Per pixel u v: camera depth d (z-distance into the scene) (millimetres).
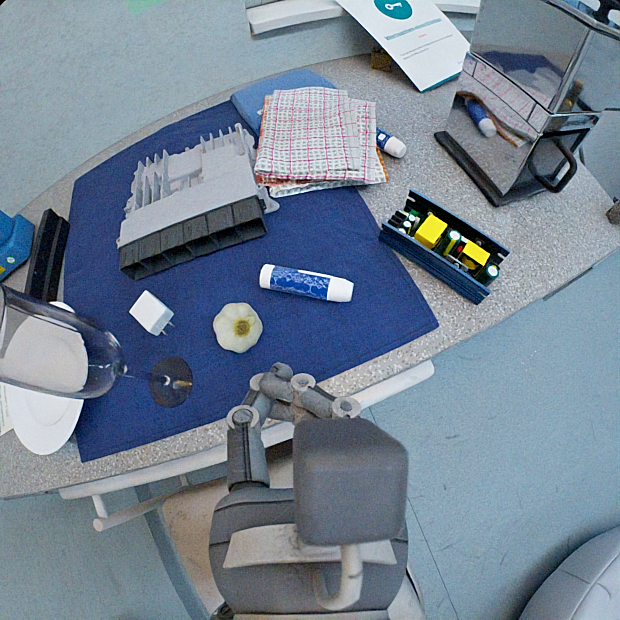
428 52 411
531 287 297
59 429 259
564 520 831
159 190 372
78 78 322
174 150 427
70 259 380
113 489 314
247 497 95
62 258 379
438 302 303
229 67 446
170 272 347
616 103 362
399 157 368
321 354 296
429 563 875
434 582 840
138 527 873
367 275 319
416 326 296
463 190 349
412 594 274
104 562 619
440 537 910
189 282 335
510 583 774
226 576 73
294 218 353
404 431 1073
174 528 309
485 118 281
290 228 348
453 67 422
